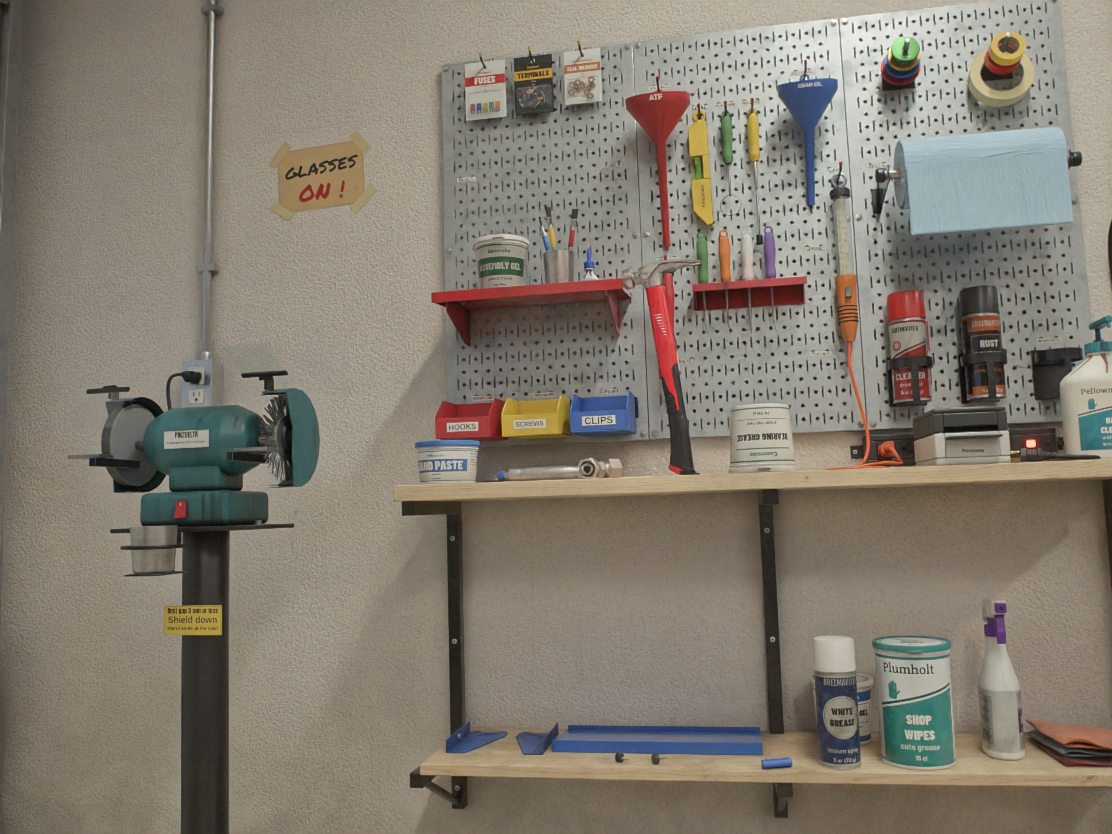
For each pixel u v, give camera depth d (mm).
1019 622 1650
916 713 1429
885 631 1690
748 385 1761
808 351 1747
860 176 1761
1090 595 1632
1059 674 1629
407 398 1904
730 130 1785
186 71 2079
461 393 1864
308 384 1948
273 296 1983
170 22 2100
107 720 1956
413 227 1939
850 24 1794
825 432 1745
